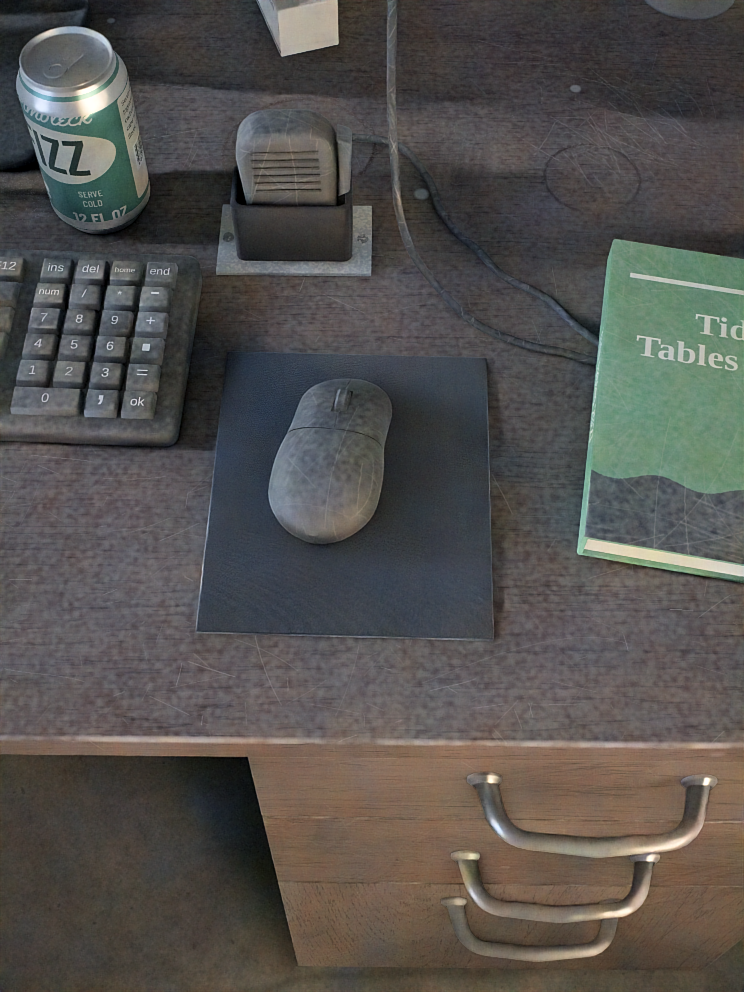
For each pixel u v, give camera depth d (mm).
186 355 742
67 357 734
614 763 710
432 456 717
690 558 669
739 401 715
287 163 733
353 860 894
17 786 1363
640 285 758
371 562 681
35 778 1368
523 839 710
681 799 765
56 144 738
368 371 750
